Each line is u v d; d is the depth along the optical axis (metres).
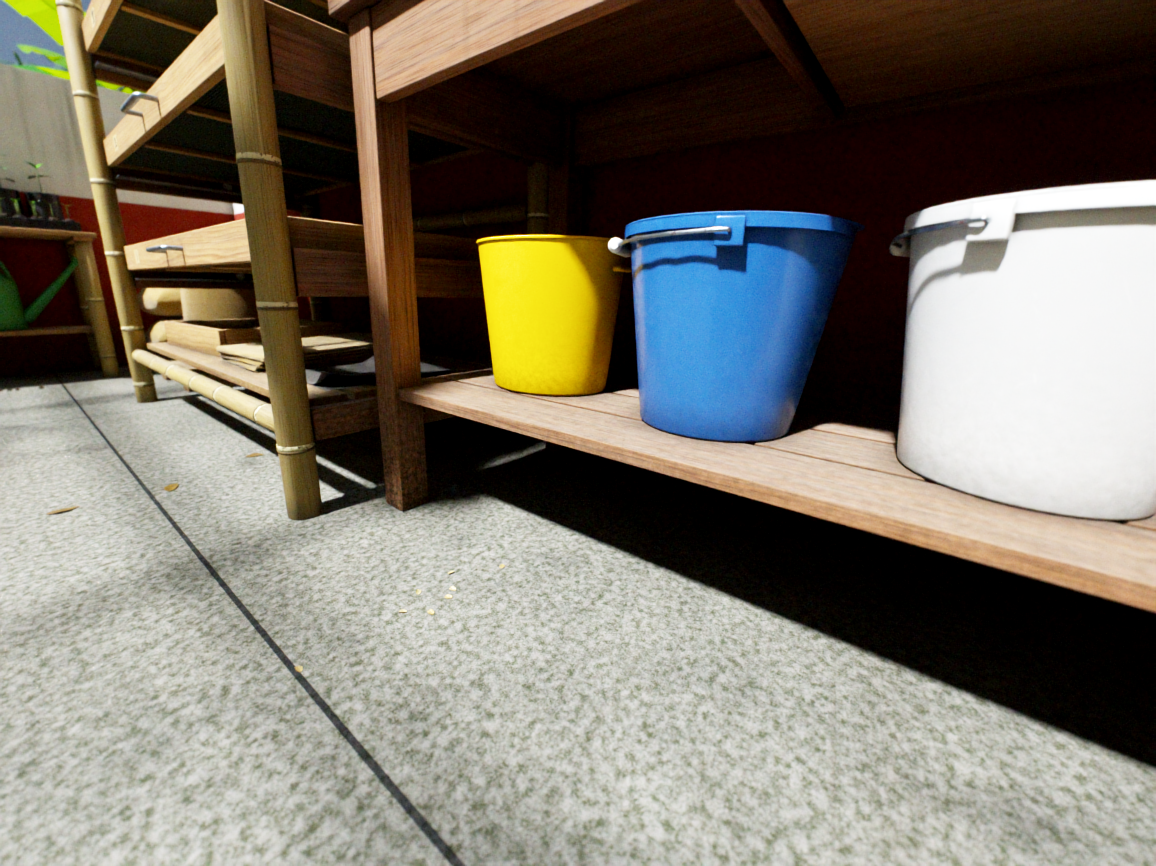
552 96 1.004
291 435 0.819
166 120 1.055
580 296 0.758
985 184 0.707
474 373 1.024
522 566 0.738
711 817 0.386
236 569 0.707
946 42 0.530
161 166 1.518
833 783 0.415
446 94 0.831
